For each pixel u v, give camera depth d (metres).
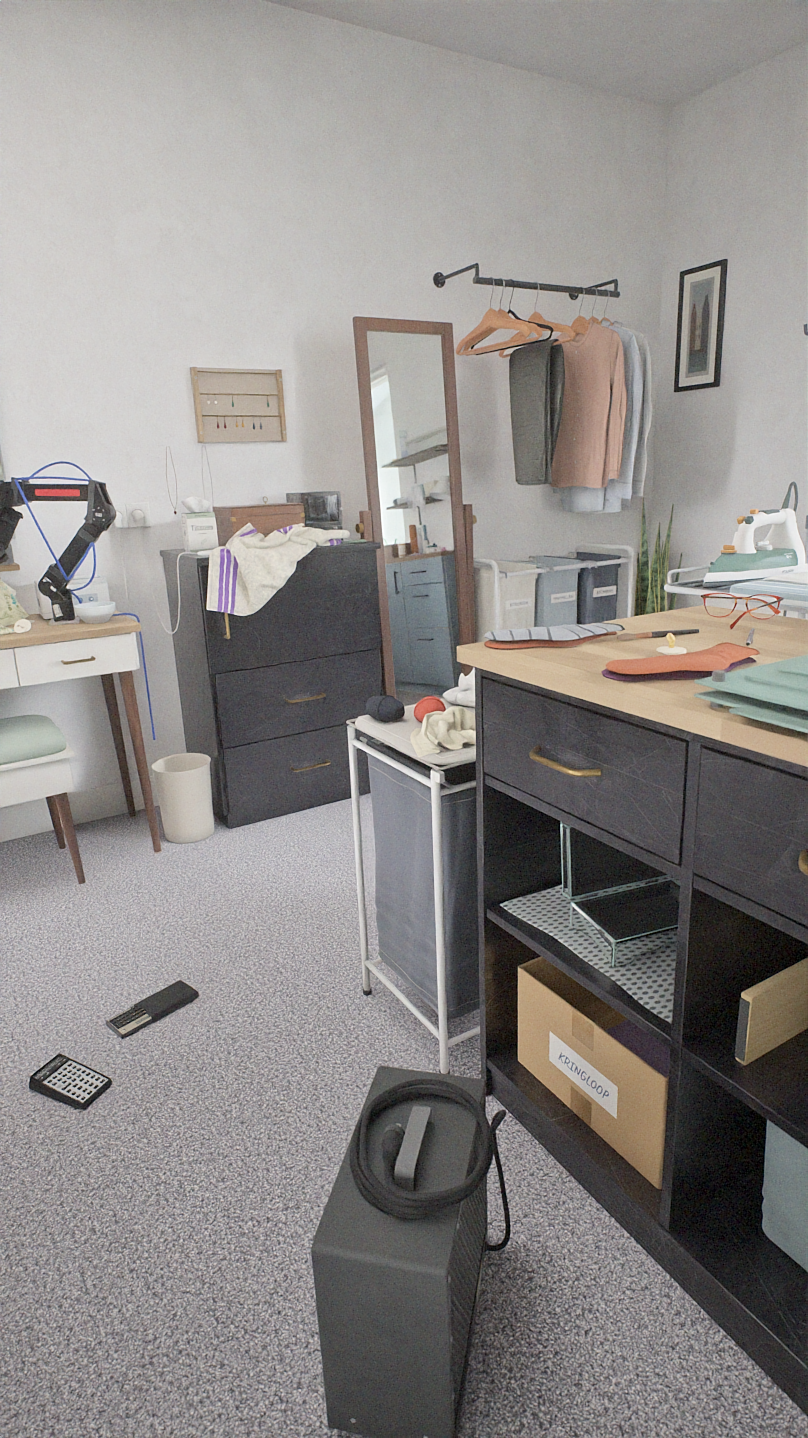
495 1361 1.076
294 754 2.759
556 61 3.049
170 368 2.685
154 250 2.583
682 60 3.080
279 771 2.744
